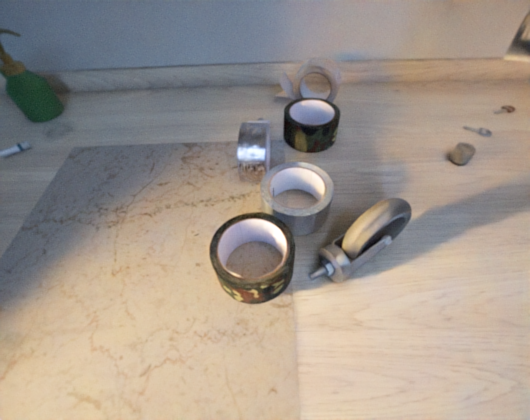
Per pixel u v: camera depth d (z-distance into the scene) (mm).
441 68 644
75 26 578
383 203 312
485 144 520
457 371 293
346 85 664
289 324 326
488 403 275
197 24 579
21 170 506
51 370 301
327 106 521
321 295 348
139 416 274
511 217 415
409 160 497
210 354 308
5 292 358
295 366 299
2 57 517
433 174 474
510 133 539
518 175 468
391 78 663
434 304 337
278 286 323
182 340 318
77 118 607
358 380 290
